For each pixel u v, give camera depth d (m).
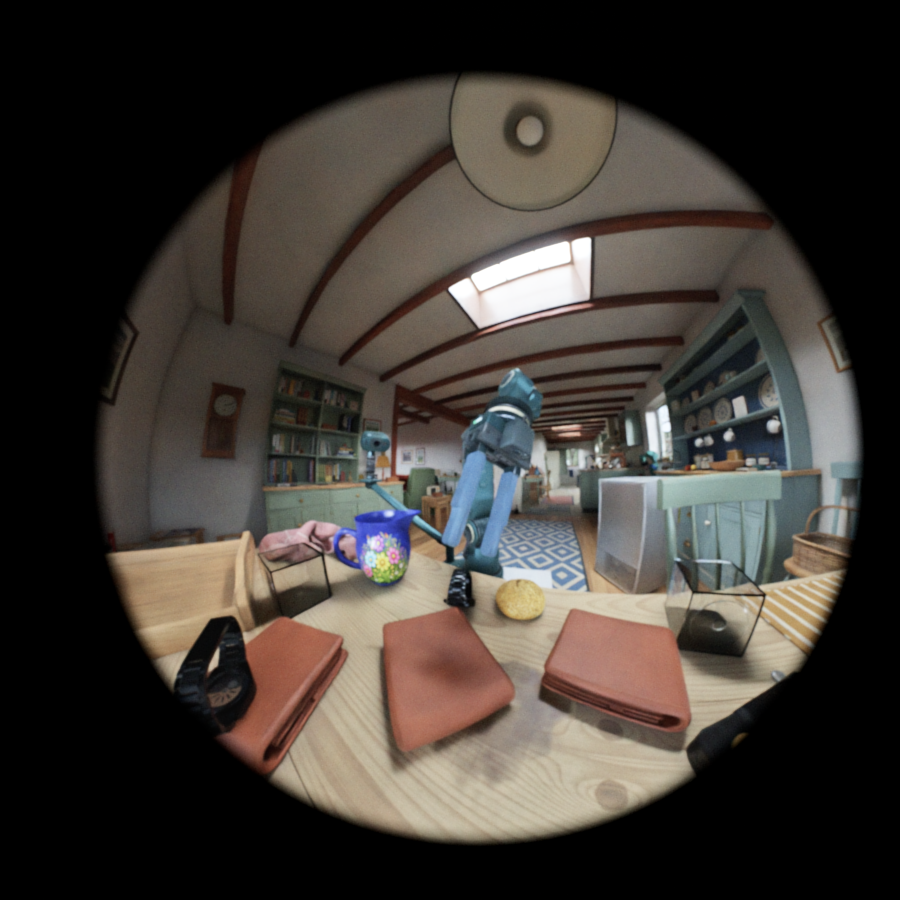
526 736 0.052
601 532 1.274
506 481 0.208
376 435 0.507
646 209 0.346
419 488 3.009
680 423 1.507
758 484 0.205
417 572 0.302
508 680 0.087
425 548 1.972
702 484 0.305
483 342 1.881
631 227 0.447
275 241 0.404
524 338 1.787
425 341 1.808
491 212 0.569
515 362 2.181
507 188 0.205
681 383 1.261
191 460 0.583
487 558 0.377
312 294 0.841
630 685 0.058
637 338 1.463
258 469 1.118
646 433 2.611
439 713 0.060
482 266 0.885
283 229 0.367
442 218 0.595
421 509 3.089
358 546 0.237
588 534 2.159
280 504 1.058
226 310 0.573
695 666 0.055
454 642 0.127
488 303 1.592
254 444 1.088
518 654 0.131
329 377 1.607
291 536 0.301
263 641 0.069
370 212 0.470
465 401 3.774
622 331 1.424
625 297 0.985
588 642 0.109
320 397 1.630
